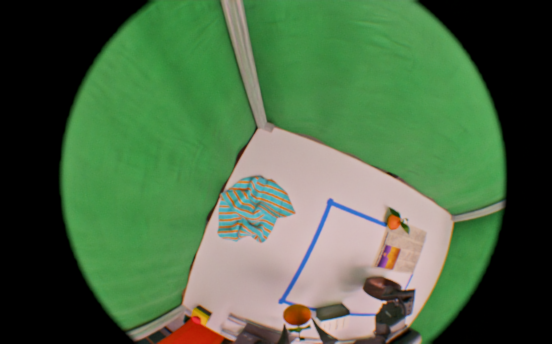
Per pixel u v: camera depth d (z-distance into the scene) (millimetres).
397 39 95
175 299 312
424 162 321
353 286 376
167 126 193
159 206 238
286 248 432
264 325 336
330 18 123
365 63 184
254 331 299
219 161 408
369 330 280
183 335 292
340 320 258
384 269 382
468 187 202
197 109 249
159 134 184
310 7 111
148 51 70
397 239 412
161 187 228
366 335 268
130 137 124
